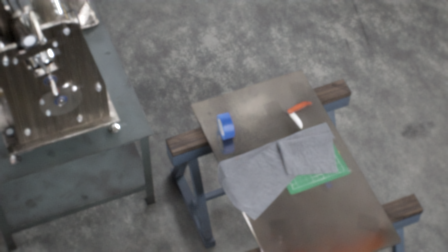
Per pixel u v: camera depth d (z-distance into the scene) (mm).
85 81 4205
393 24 5761
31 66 3999
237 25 5749
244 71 5538
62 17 3935
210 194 4945
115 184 4855
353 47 5650
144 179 4874
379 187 5072
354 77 5516
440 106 5394
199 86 5471
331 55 5613
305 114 4548
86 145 4464
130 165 4924
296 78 4677
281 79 4673
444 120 5336
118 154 4964
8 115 4455
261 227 4182
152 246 4857
